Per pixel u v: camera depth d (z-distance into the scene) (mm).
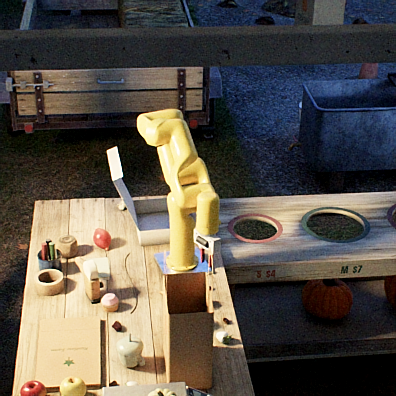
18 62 894
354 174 5437
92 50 897
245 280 3260
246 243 3361
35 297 2950
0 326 3995
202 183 2807
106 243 3201
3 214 4885
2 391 3605
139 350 2599
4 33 892
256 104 6400
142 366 2648
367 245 3369
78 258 3007
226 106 6340
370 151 5120
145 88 4857
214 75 5626
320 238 3406
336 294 3607
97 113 4974
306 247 3346
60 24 6392
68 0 6525
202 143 5770
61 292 2980
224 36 907
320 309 3621
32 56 892
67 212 3463
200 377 2538
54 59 897
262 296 3840
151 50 905
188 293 2623
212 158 5564
